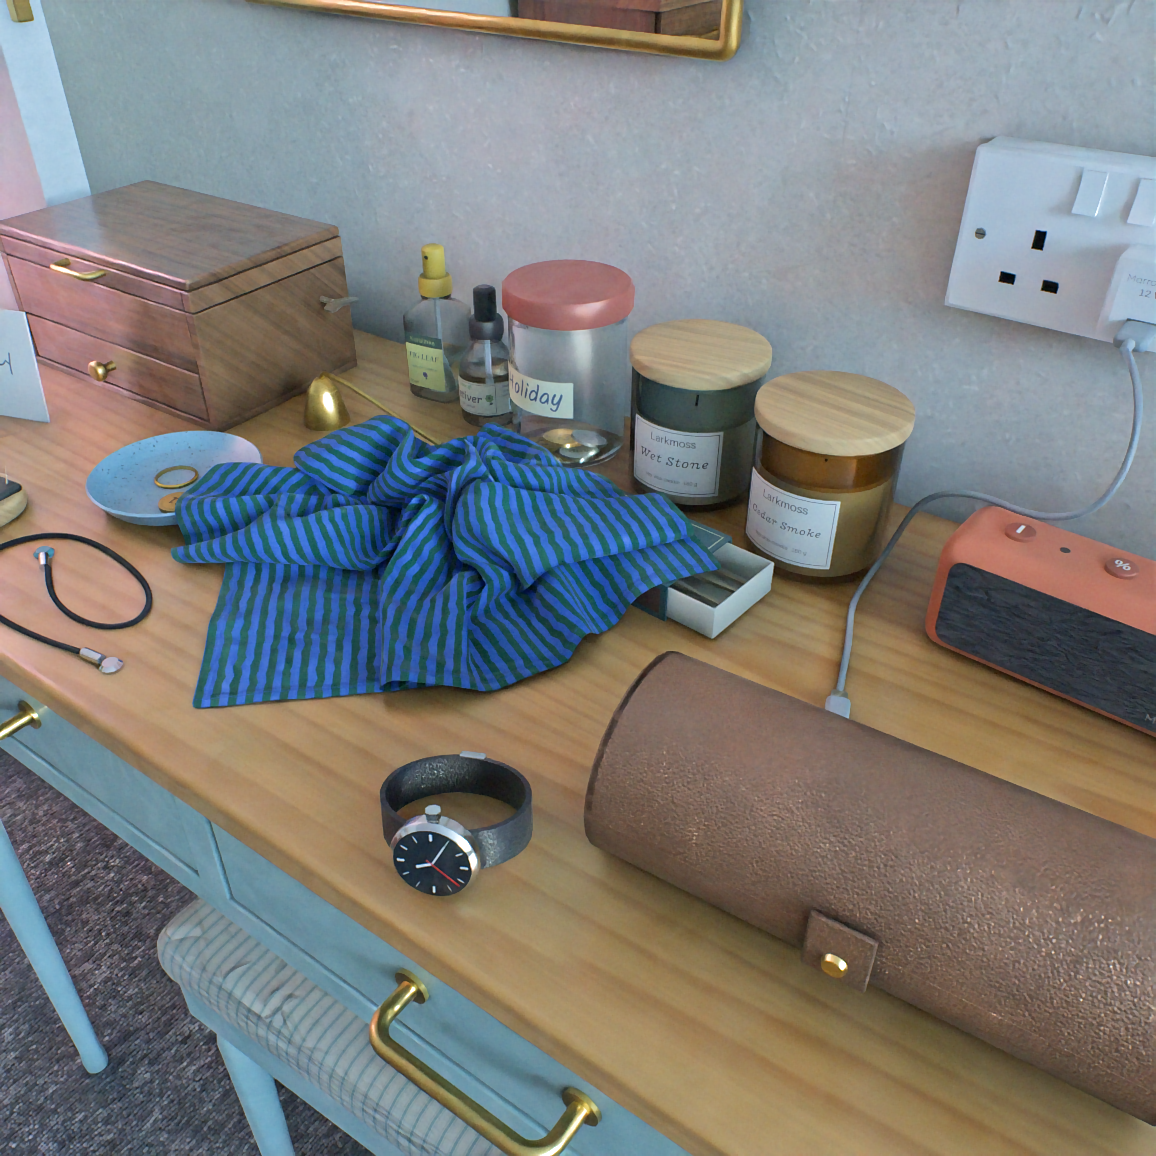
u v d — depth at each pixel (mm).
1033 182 532
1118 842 344
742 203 667
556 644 550
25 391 753
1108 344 579
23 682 548
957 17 546
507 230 788
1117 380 585
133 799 598
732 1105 358
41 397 751
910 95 578
